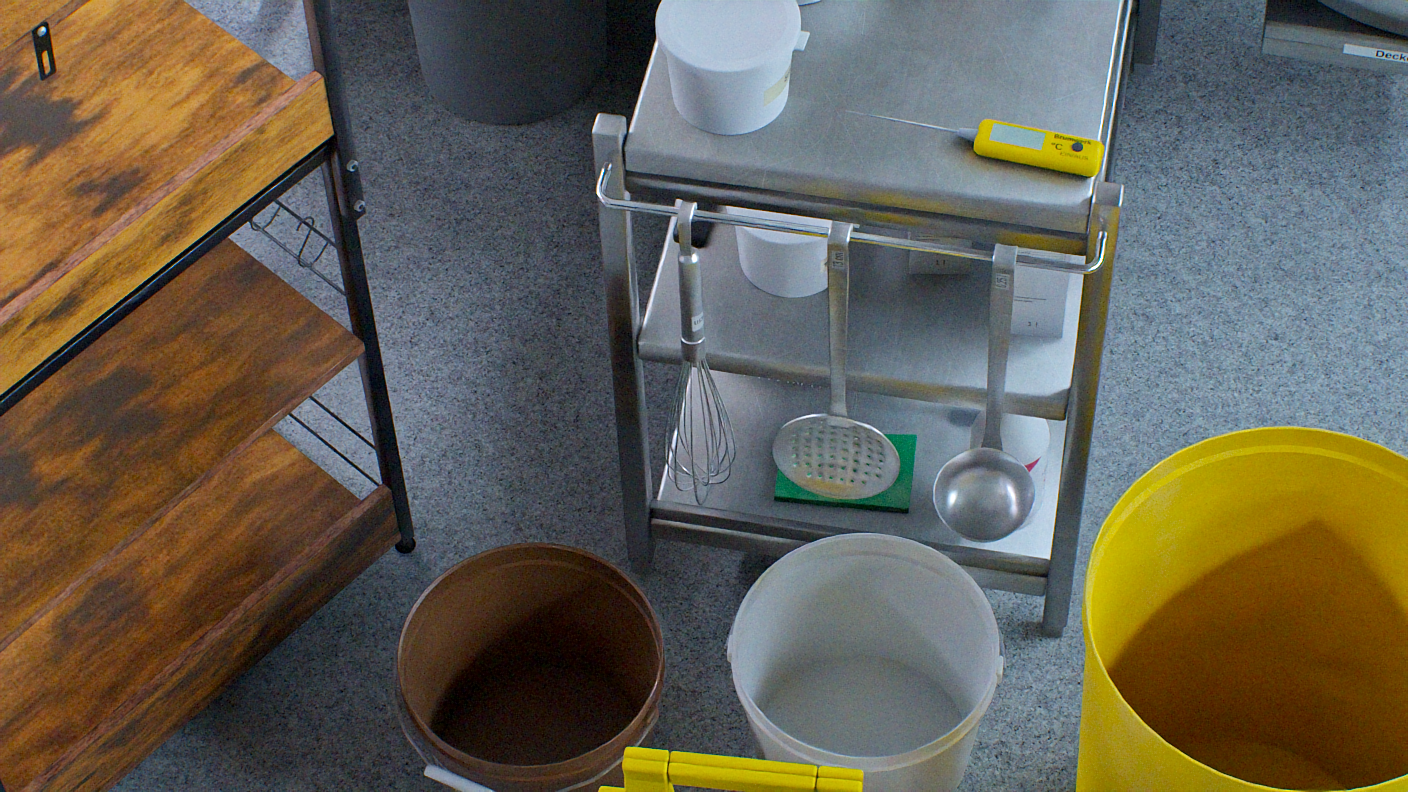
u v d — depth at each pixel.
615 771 3.160
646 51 3.941
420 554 3.482
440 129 3.867
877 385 3.084
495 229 3.767
